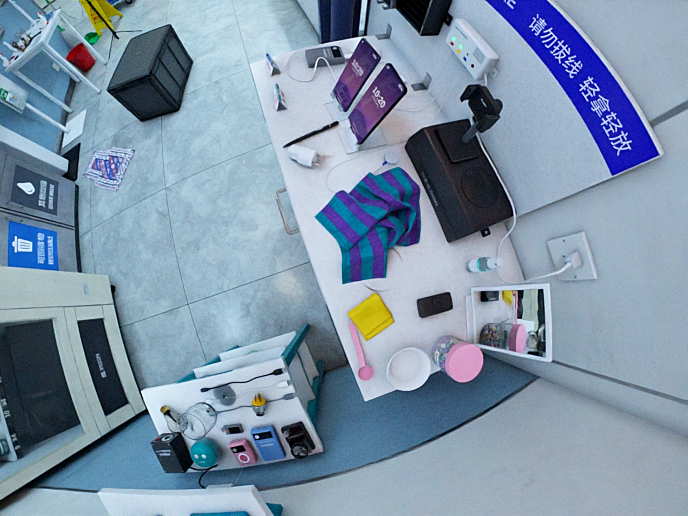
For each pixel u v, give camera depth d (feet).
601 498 0.453
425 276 1.538
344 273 1.464
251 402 1.752
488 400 1.616
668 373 0.521
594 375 0.973
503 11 0.802
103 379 2.826
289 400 1.766
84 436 1.955
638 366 0.680
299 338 3.004
